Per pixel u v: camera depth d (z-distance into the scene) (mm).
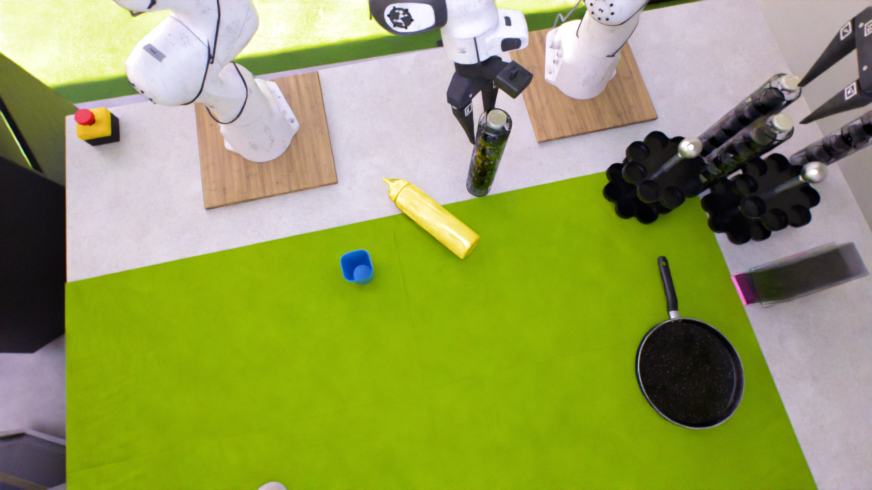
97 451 924
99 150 1105
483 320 1007
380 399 959
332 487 912
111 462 919
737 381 964
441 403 959
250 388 961
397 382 969
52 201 1193
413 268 1036
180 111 1137
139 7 653
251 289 1018
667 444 943
